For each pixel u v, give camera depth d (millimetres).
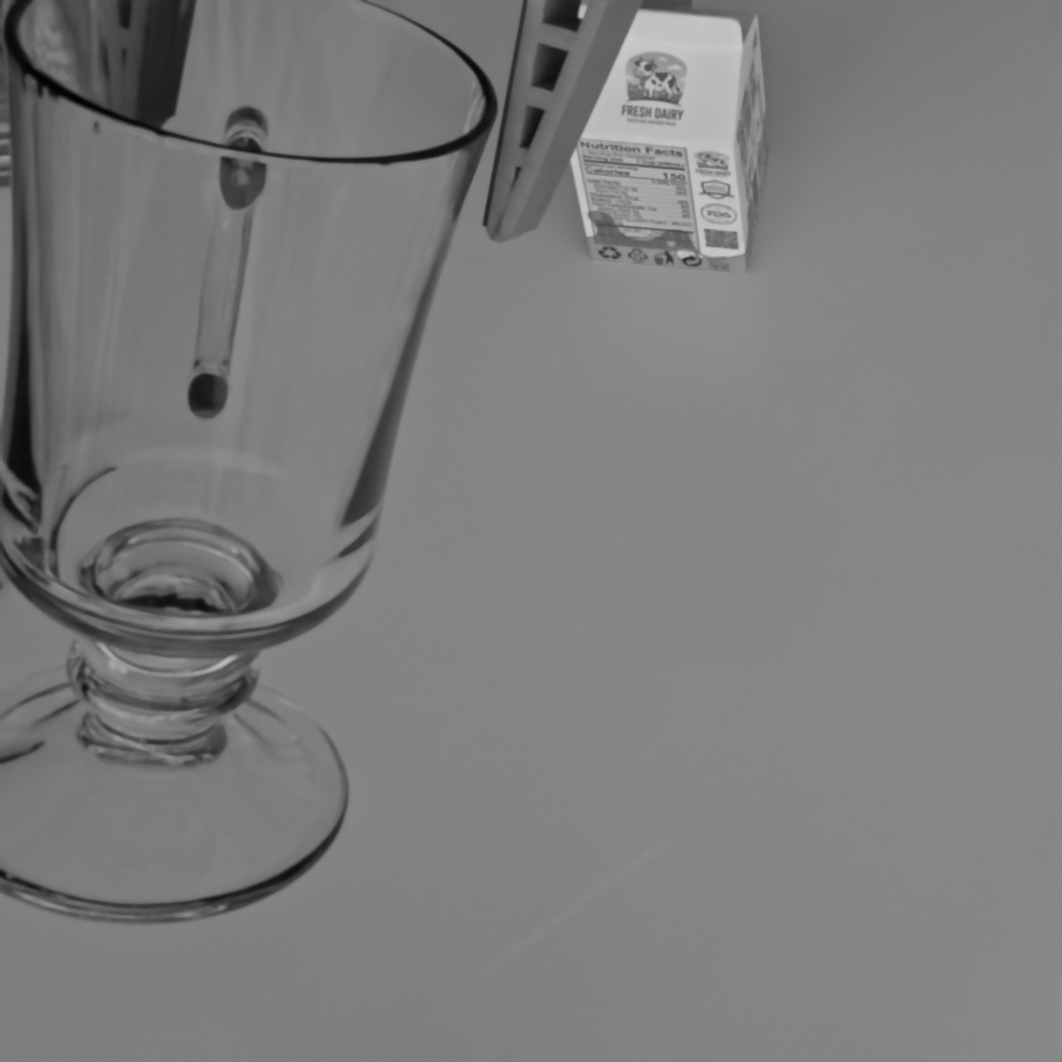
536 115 415
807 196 944
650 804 814
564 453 885
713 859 804
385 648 845
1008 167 951
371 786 819
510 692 836
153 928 795
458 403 896
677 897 798
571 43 405
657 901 797
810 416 892
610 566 861
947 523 869
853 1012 778
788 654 842
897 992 781
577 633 847
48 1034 778
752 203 918
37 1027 779
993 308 916
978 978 783
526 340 910
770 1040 774
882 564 860
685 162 866
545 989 783
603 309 917
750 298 919
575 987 783
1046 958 787
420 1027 777
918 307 917
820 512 871
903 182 947
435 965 787
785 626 848
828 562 861
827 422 891
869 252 930
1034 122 962
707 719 830
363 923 794
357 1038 775
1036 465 881
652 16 846
